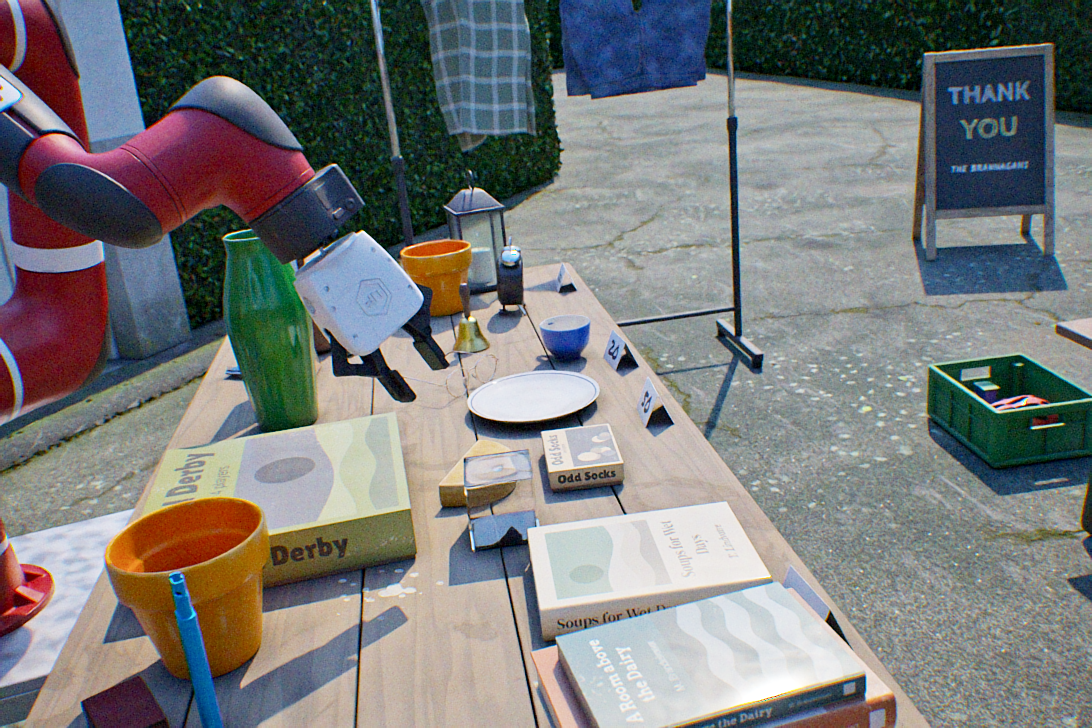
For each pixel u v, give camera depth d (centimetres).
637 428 136.0
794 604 78.9
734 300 374.6
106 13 417.9
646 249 555.1
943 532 244.1
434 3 320.8
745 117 1091.2
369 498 109.7
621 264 528.4
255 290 139.3
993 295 415.3
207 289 485.2
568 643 76.8
